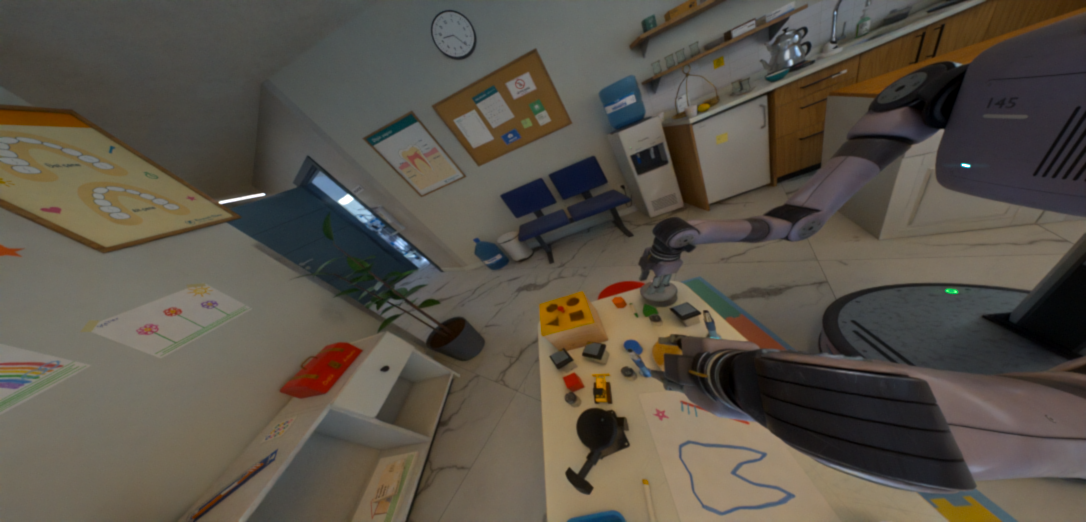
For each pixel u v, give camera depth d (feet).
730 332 2.049
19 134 2.627
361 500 3.260
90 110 4.744
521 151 7.217
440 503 3.099
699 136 5.555
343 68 5.938
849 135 1.644
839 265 3.725
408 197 8.008
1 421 1.906
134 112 5.239
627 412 1.837
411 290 4.762
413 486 3.199
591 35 5.683
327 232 3.557
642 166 6.830
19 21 3.130
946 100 1.292
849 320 2.394
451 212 8.380
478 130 6.822
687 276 4.799
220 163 9.099
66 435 2.073
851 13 5.547
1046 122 0.990
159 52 4.272
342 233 11.004
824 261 3.886
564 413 2.018
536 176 7.687
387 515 2.972
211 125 6.779
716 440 1.505
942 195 3.196
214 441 2.675
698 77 6.206
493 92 6.290
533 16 5.464
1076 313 1.575
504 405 3.947
